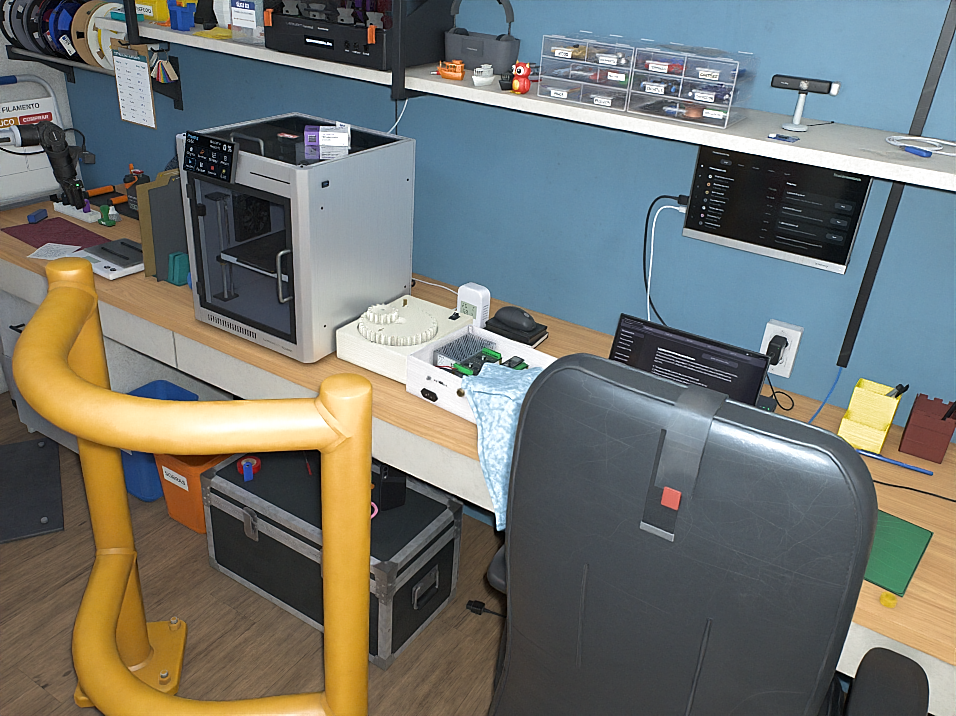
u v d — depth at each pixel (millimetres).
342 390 1222
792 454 756
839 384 1855
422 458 1744
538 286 2198
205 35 2154
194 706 1511
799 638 834
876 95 1611
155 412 1196
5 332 2705
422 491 2229
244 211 2041
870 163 1396
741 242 1839
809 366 1877
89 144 3047
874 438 1694
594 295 2114
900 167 1374
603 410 840
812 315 1831
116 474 1785
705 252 1912
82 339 1617
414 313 1951
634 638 945
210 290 2051
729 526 807
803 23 1634
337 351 1913
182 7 2194
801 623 824
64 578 2318
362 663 1477
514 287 2241
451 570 2262
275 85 2446
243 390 2002
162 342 2115
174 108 2712
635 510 858
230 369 1999
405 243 2039
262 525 2160
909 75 1570
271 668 2088
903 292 1713
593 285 2105
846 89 1635
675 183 1891
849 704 1206
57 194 2968
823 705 1434
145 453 2523
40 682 2013
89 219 2598
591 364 865
